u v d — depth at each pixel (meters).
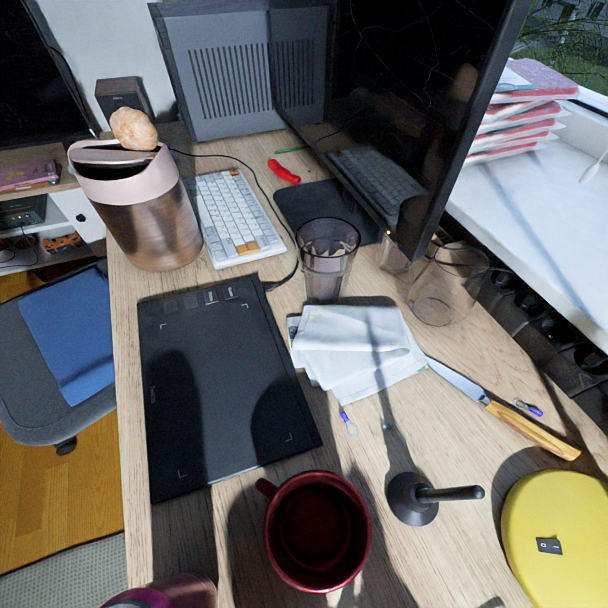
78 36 1.162
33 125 1.148
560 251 0.418
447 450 0.381
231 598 0.300
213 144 0.833
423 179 0.341
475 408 0.412
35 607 0.818
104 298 0.835
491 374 0.442
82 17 1.129
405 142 0.349
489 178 0.523
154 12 0.646
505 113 0.481
